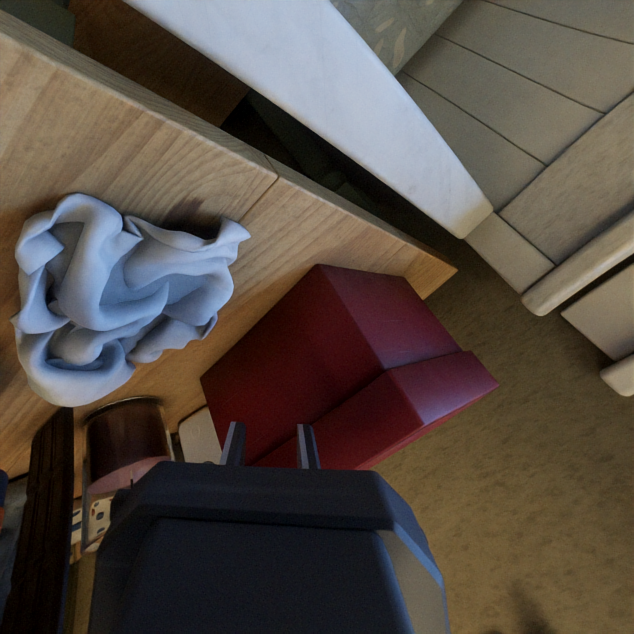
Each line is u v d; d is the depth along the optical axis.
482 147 0.416
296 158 0.632
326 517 0.112
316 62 0.166
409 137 0.227
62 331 0.189
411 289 0.357
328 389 0.237
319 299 0.267
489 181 0.397
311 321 0.266
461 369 0.265
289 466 0.234
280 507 0.115
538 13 0.418
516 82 0.411
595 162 0.326
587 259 0.297
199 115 0.787
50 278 0.165
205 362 0.322
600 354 0.332
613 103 0.336
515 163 0.383
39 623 0.199
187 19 0.131
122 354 0.204
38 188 0.150
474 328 0.415
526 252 0.335
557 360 0.351
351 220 0.261
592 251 0.296
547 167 0.354
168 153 0.166
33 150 0.139
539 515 0.326
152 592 0.093
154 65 0.679
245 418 0.283
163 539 0.106
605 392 0.322
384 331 0.253
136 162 0.162
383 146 0.223
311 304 0.271
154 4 0.124
